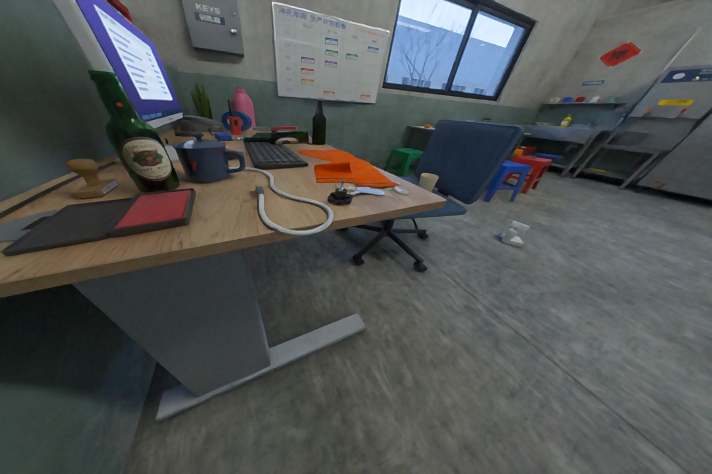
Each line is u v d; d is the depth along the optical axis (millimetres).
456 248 1156
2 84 309
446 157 963
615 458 460
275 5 1354
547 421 511
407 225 1363
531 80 2809
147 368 532
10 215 250
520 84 2765
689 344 715
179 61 1329
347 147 2212
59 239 211
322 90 1770
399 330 703
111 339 432
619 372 621
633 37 2432
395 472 425
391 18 1688
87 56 275
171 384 536
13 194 299
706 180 1910
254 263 960
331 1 1471
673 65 2239
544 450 465
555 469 441
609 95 2652
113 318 271
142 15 1166
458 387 565
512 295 870
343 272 938
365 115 2086
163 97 511
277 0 1355
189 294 301
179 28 1250
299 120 1847
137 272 248
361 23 1622
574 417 521
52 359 314
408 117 2318
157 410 470
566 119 2960
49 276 175
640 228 1511
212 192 346
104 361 406
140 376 501
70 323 351
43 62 383
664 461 460
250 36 1400
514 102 2924
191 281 289
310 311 750
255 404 510
